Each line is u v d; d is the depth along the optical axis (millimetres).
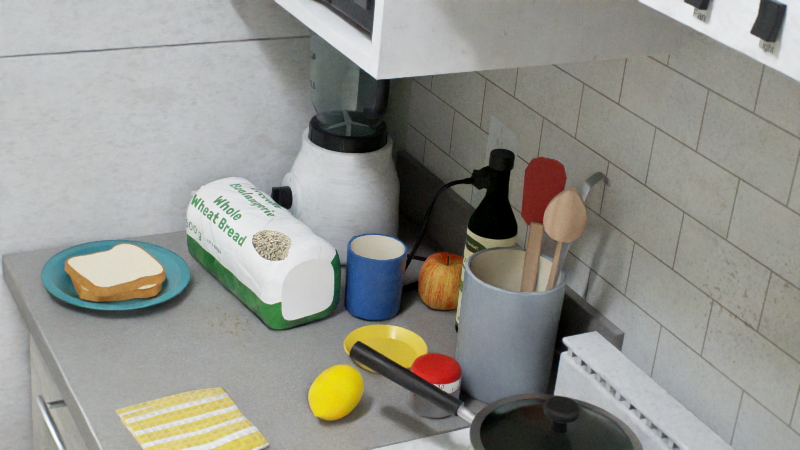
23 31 1807
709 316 1539
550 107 1774
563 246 1662
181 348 1730
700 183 1524
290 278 1754
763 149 1426
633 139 1624
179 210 2033
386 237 1859
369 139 1916
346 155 1906
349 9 1425
